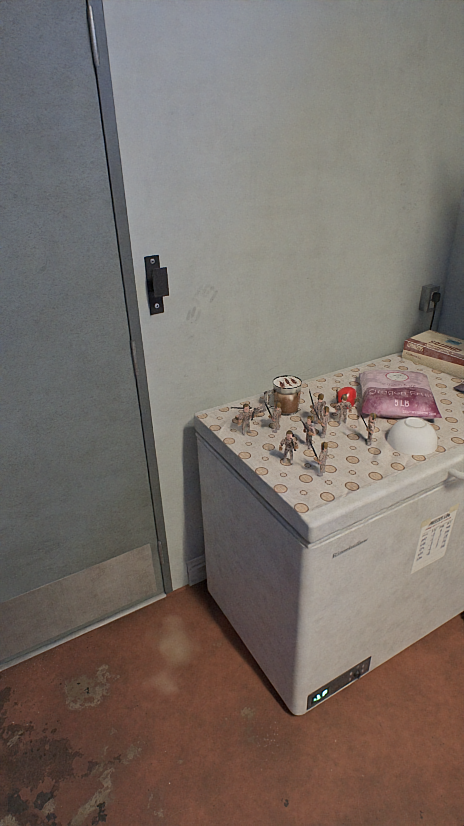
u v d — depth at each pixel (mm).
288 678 1529
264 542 1412
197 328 1599
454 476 1358
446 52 1626
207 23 1240
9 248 1233
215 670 1759
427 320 2152
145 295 1464
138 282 1437
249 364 1766
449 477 1392
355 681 1711
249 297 1648
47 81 1127
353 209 1707
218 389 1745
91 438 1575
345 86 1499
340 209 1680
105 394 1535
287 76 1398
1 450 1443
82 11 1104
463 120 1783
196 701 1665
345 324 1918
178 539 1958
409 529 1412
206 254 1506
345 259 1783
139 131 1268
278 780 1455
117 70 1187
